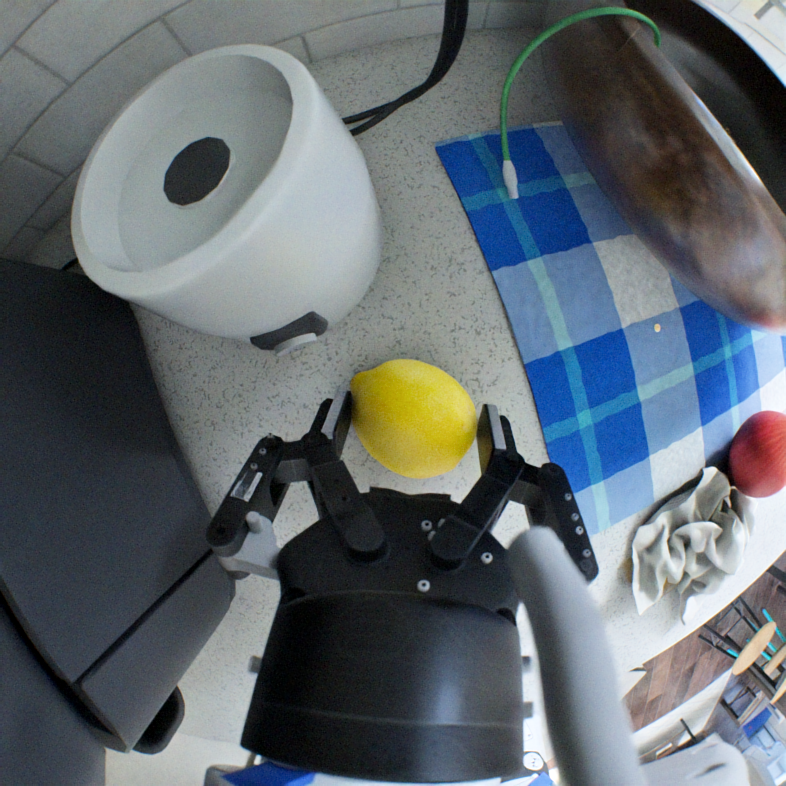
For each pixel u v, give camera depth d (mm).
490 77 202
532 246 211
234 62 88
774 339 201
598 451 221
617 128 112
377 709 51
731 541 173
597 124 120
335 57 205
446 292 220
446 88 205
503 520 231
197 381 232
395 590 100
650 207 127
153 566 153
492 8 167
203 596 182
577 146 152
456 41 129
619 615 234
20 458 95
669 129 90
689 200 105
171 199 108
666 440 217
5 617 57
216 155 106
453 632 67
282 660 66
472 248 217
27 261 233
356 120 207
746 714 824
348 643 64
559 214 208
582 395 217
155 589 146
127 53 110
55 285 143
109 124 87
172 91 94
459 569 106
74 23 52
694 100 75
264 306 131
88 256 92
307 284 136
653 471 220
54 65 73
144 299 97
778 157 127
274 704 56
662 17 104
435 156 212
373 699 53
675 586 230
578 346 214
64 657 71
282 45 175
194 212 112
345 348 226
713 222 102
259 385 230
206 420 235
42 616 73
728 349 205
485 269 217
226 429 234
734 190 83
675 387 214
